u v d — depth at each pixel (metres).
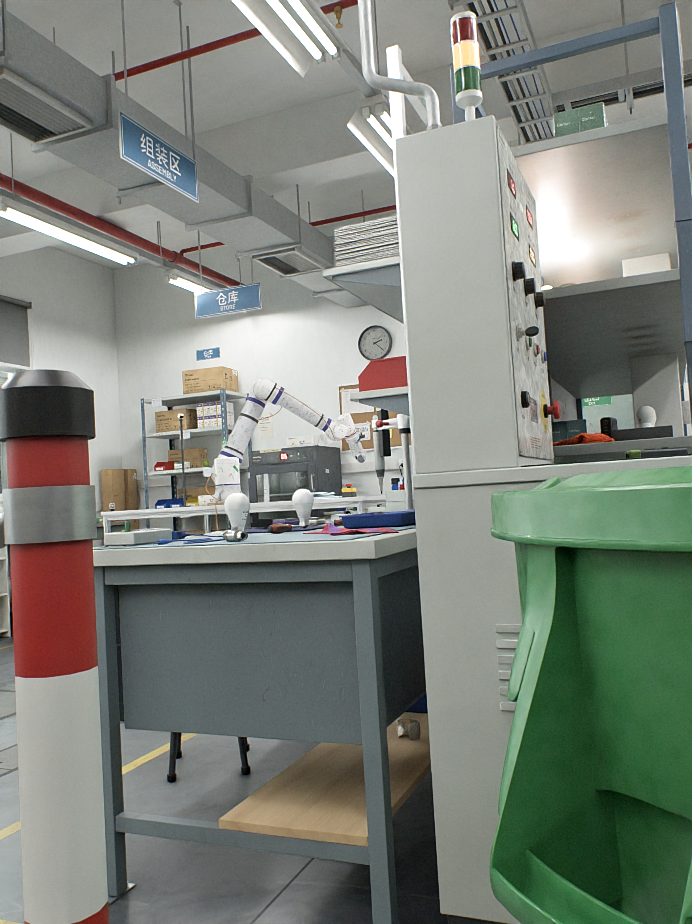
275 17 2.835
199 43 4.076
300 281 5.901
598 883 0.508
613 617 0.480
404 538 1.685
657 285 1.920
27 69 2.919
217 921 1.636
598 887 0.507
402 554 1.743
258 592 1.691
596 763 0.506
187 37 3.920
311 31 2.953
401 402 1.983
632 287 1.925
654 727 0.455
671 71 1.890
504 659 1.424
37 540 0.395
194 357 7.409
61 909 0.389
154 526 7.540
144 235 6.872
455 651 1.464
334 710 1.617
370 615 1.538
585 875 0.504
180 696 1.761
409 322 1.532
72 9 3.741
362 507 4.605
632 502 0.439
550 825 0.495
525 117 4.001
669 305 2.148
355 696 1.600
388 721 1.715
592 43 1.968
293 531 2.084
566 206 2.416
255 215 4.517
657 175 2.213
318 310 6.924
